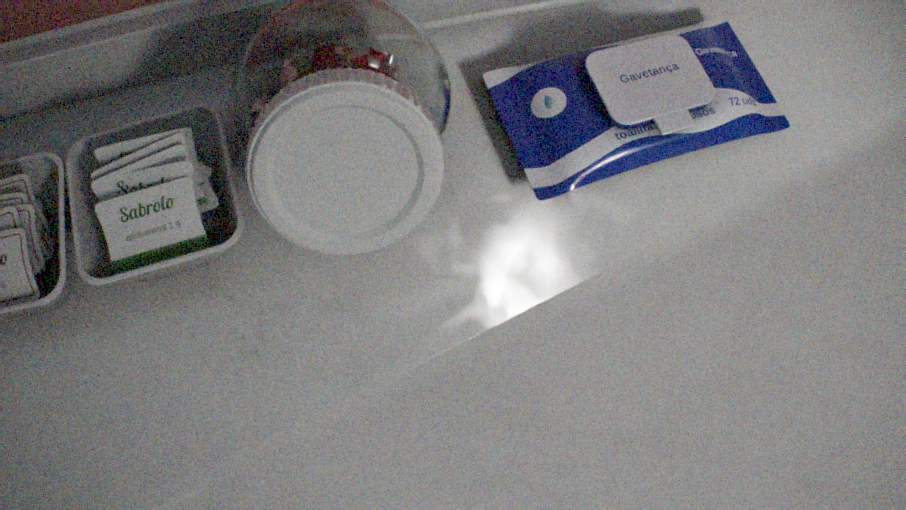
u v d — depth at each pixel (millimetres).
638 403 454
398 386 455
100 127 520
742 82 520
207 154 486
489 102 535
